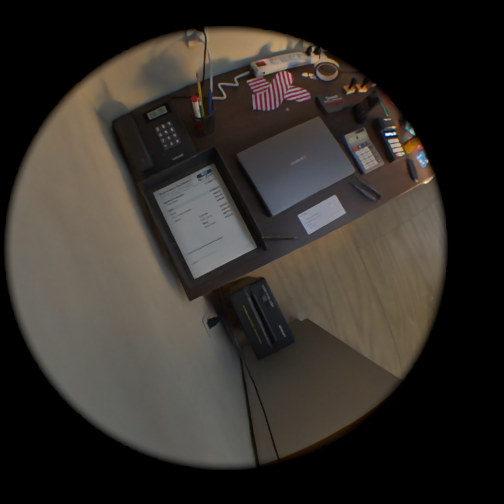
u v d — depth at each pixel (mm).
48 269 180
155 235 635
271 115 632
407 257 1322
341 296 1302
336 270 1316
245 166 591
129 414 186
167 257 653
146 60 488
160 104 559
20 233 158
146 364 269
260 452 463
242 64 650
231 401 555
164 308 434
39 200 201
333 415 481
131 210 517
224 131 627
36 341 130
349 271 1315
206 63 591
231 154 620
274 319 873
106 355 205
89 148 405
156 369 287
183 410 293
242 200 557
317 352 823
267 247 597
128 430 169
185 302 613
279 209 580
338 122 631
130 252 398
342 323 1287
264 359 978
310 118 631
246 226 593
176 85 631
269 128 628
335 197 608
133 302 320
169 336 390
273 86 633
